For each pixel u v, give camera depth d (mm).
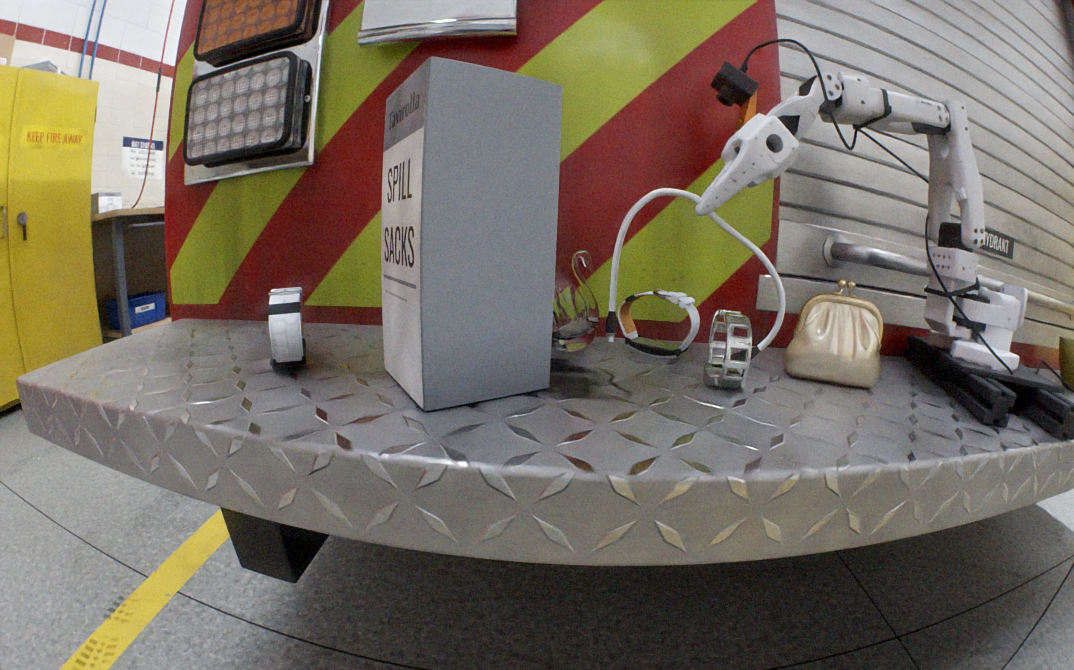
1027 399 237
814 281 429
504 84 223
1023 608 449
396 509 207
